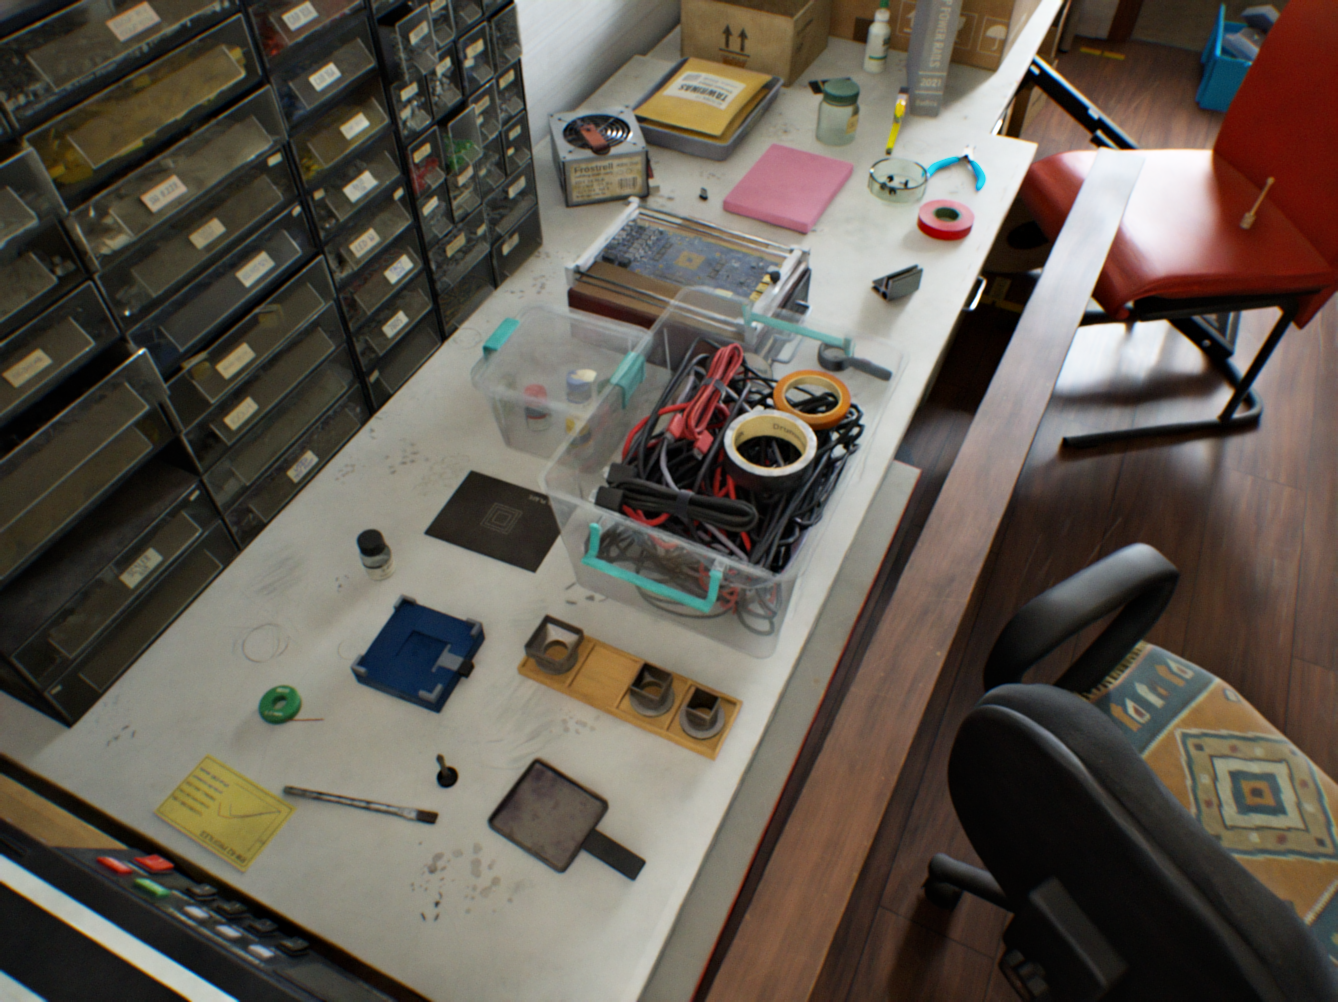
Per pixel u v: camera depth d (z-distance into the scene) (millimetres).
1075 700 831
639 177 1609
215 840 932
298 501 1210
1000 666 1206
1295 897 1177
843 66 1981
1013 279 2714
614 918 885
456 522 1183
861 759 930
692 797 959
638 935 876
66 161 809
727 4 1871
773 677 1045
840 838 881
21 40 776
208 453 1068
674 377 1158
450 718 1016
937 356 1378
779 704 1054
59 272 839
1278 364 2481
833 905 843
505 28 1277
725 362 1140
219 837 934
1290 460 2266
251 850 926
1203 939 709
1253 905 698
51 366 857
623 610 1102
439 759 937
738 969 810
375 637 1081
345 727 1010
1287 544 2107
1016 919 1011
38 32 821
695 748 981
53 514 920
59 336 872
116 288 903
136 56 839
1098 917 904
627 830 938
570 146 1584
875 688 980
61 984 736
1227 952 693
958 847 1685
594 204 1629
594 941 873
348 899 898
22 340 861
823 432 1130
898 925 1602
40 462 860
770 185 1624
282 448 1173
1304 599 2014
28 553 906
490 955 865
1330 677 1896
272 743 999
